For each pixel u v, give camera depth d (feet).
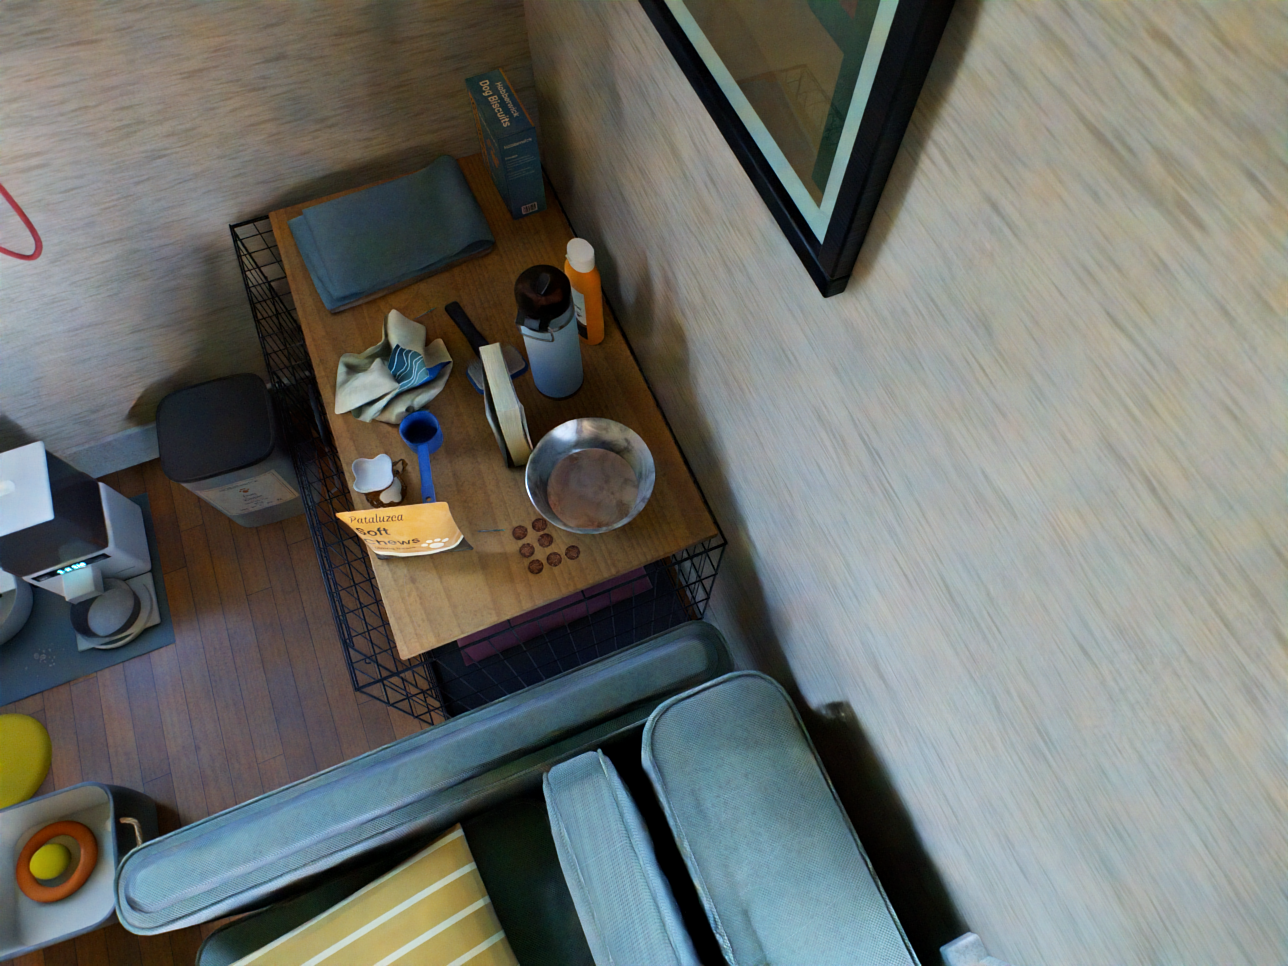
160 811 5.268
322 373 4.211
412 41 4.232
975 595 2.043
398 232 4.466
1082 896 2.076
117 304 4.932
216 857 3.428
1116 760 1.720
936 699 2.509
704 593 5.593
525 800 4.035
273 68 4.056
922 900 3.406
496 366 3.588
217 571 5.957
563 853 3.065
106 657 5.657
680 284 3.475
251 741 5.472
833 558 2.925
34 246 4.368
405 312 4.386
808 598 3.383
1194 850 1.579
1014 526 1.770
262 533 6.093
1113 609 1.552
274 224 4.606
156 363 5.496
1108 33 1.115
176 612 5.819
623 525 3.920
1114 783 1.758
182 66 3.866
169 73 3.869
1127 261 1.226
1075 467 1.510
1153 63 1.068
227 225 4.761
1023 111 1.312
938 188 1.593
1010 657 1.989
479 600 3.741
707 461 4.159
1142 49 1.076
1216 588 1.291
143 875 3.389
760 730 3.103
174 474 5.217
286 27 3.906
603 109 3.605
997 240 1.486
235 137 4.296
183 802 5.296
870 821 3.725
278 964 3.400
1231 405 1.145
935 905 3.263
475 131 4.901
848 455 2.473
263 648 5.736
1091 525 1.526
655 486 4.011
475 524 3.895
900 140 1.601
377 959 3.367
